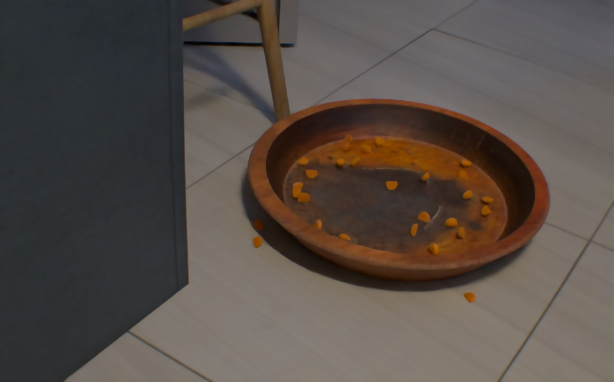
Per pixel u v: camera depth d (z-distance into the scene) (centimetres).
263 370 105.1
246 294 116.9
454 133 147.8
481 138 144.8
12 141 79.7
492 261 126.4
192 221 130.2
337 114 148.3
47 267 90.9
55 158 85.9
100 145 91.3
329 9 206.6
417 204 133.4
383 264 112.7
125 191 98.1
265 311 114.3
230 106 161.7
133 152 96.8
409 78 176.9
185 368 104.5
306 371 105.4
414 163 143.6
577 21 213.6
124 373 102.9
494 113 166.4
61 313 95.8
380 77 176.3
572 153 155.3
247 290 117.6
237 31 181.5
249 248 125.5
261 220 131.6
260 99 164.8
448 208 133.0
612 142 160.2
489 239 126.7
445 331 113.0
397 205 132.8
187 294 116.1
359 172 140.1
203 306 114.3
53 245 90.5
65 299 95.6
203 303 114.8
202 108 160.4
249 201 135.6
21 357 92.2
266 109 161.6
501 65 186.2
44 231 88.4
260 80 171.7
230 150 148.3
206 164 144.0
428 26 201.7
